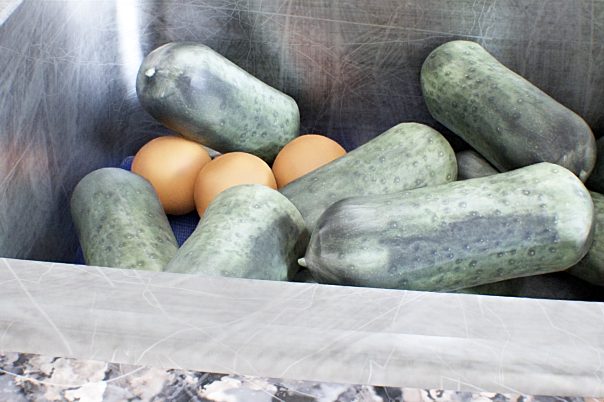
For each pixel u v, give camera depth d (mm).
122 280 262
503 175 421
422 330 246
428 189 417
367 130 627
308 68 607
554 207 406
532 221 404
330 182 496
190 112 510
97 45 568
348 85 610
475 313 252
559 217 405
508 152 502
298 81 613
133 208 474
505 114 503
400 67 600
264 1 585
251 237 403
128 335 241
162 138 546
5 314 246
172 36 604
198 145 550
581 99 597
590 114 602
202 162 543
